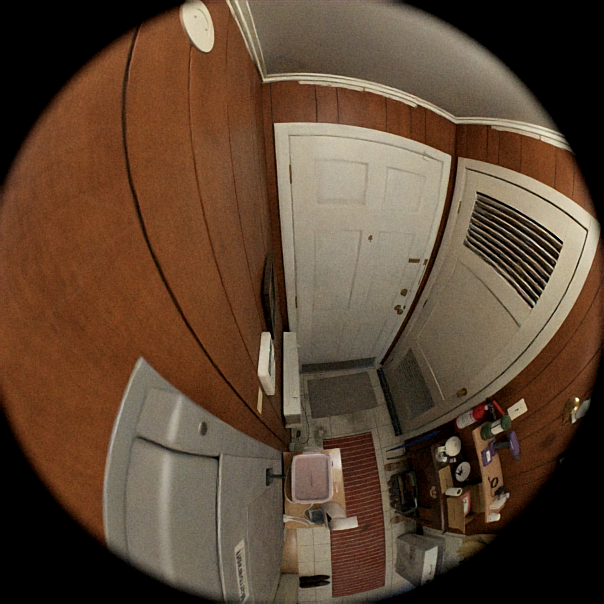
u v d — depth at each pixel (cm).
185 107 8.8
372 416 145.3
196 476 6.1
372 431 133.3
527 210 23.6
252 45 14.6
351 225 90.4
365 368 189.2
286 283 112.4
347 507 77.1
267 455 24.7
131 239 7.8
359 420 144.3
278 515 19.6
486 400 45.1
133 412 6.1
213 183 19.3
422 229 89.6
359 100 46.5
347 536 51.4
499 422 30.0
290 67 32.0
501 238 44.5
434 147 56.0
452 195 70.8
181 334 13.5
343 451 121.7
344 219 88.3
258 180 51.4
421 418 103.5
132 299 8.1
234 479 9.7
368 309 131.6
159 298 10.9
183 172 12.3
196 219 16.2
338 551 38.1
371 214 86.0
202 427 8.5
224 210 24.1
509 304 42.9
